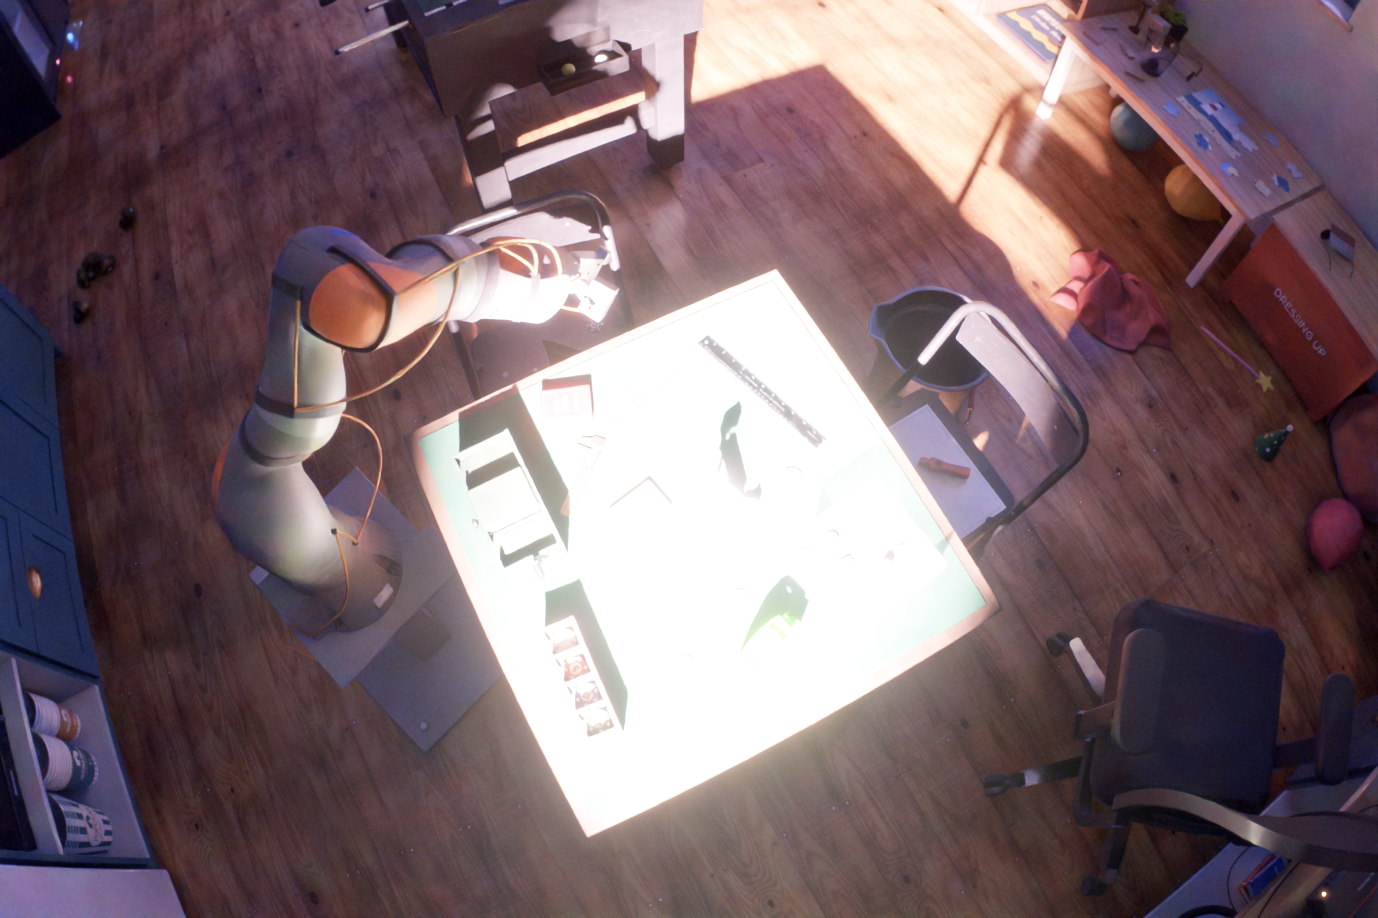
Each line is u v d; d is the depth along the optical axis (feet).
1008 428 7.802
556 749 4.355
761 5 10.310
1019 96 9.698
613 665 4.533
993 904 6.103
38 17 9.509
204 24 10.691
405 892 6.137
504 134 9.283
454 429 5.080
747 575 4.734
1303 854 2.922
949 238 8.691
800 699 4.462
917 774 6.568
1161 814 4.291
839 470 4.982
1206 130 7.588
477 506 4.623
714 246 8.596
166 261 8.683
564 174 9.007
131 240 8.852
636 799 4.255
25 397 6.838
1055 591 7.172
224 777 6.442
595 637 4.593
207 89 9.959
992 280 8.482
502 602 4.664
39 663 5.550
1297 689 6.715
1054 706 6.763
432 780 6.527
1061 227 8.814
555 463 4.994
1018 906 6.084
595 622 4.626
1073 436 5.125
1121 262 8.646
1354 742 5.620
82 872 4.704
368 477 7.584
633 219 8.739
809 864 6.288
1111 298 8.335
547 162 8.089
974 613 4.647
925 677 6.890
